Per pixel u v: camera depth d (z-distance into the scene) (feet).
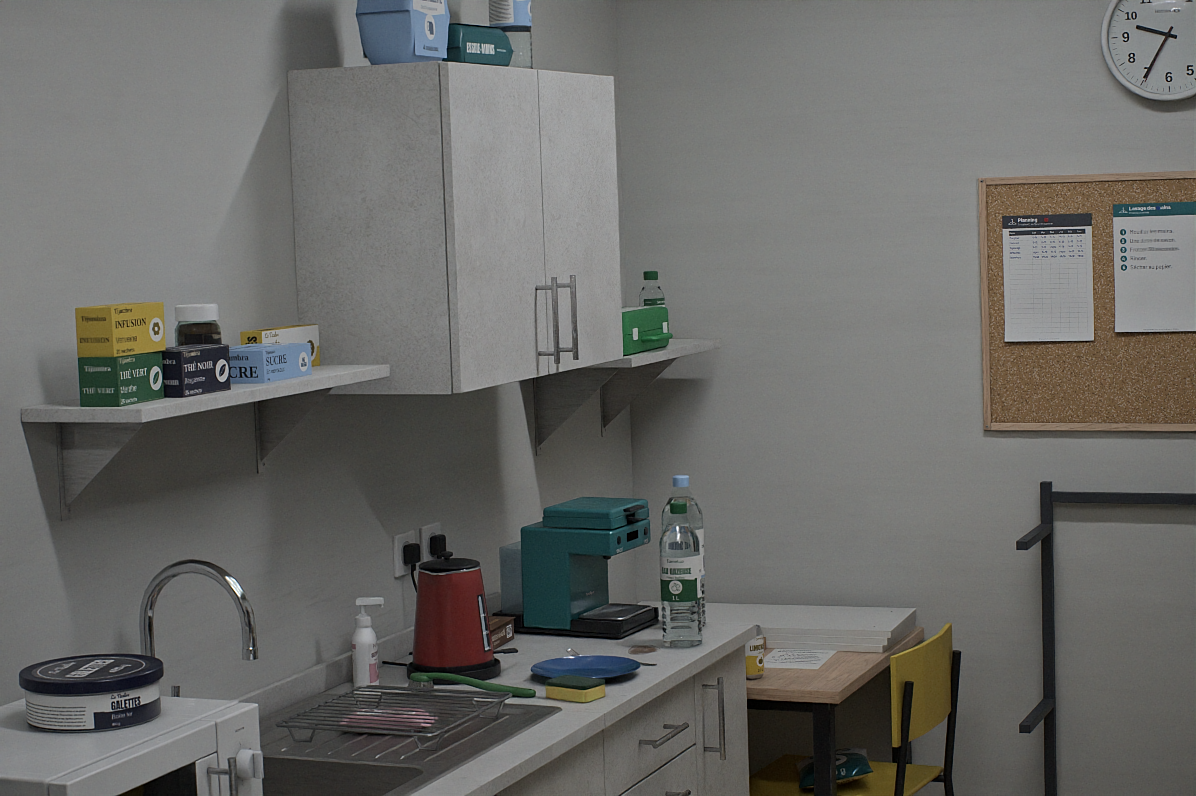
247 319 13.452
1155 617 17.596
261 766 10.359
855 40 18.065
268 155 13.670
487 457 16.520
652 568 19.161
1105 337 17.500
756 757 18.967
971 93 17.753
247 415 13.454
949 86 17.814
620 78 18.851
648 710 14.162
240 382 12.503
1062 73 17.470
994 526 18.013
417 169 13.590
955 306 17.964
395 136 13.624
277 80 13.765
